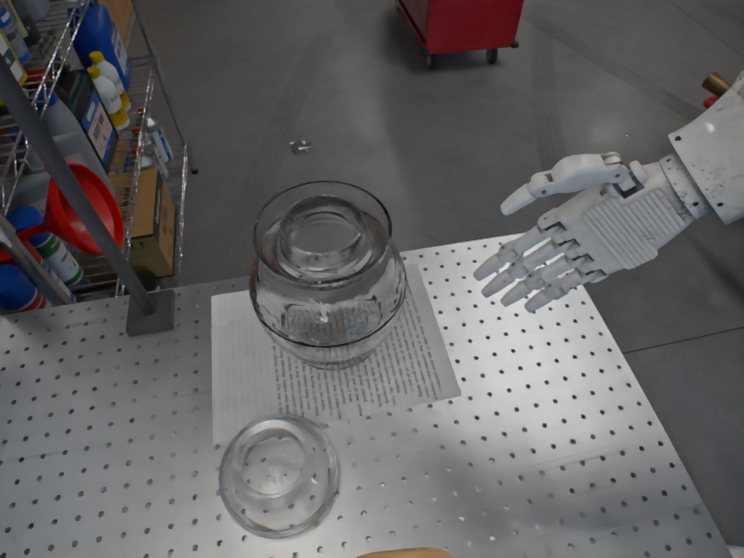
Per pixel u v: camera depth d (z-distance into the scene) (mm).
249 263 1738
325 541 479
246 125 2245
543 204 1924
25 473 515
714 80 1737
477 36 2366
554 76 2519
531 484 512
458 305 654
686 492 504
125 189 1467
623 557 467
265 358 604
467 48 2408
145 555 472
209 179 2015
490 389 579
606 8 3048
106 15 1377
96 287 1474
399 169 2051
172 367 596
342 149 2134
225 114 2301
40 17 944
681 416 1385
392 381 586
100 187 879
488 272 434
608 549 472
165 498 502
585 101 2377
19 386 579
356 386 582
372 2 3062
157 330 625
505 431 548
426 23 2290
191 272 1712
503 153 2120
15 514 489
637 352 1516
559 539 478
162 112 2316
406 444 539
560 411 562
